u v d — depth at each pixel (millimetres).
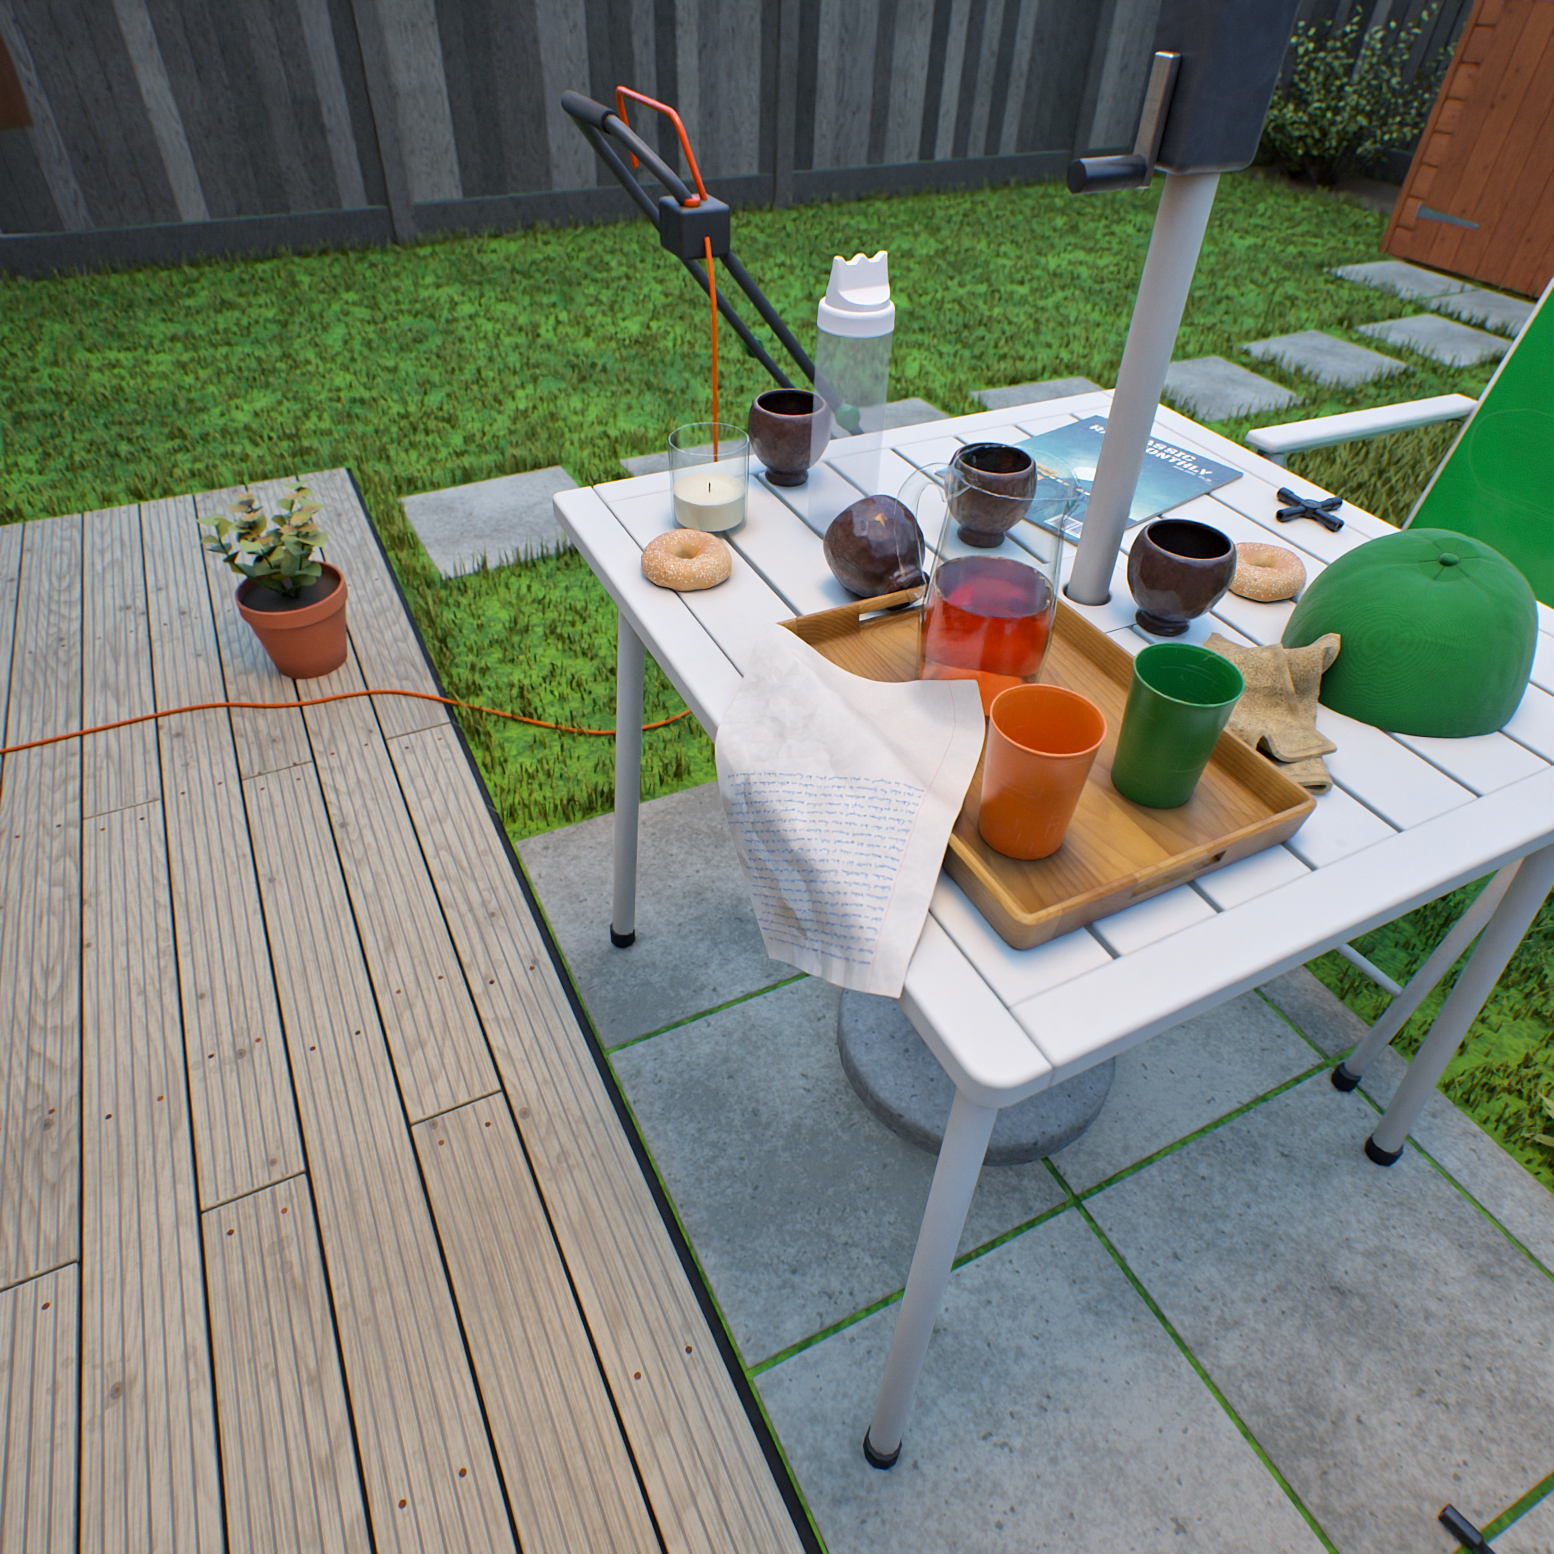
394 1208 1249
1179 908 690
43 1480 1032
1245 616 968
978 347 3582
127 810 1751
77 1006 1453
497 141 4294
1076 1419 1099
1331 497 1161
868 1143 1333
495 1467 1059
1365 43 5783
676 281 4080
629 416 3064
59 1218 1226
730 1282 1196
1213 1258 1232
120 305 3648
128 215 3894
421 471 2756
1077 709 690
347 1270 1191
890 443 1233
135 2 3559
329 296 3840
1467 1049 1471
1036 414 1314
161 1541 997
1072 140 5494
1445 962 1280
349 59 3915
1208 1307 1189
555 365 3362
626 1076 1397
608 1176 1288
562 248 4395
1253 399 3305
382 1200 1256
